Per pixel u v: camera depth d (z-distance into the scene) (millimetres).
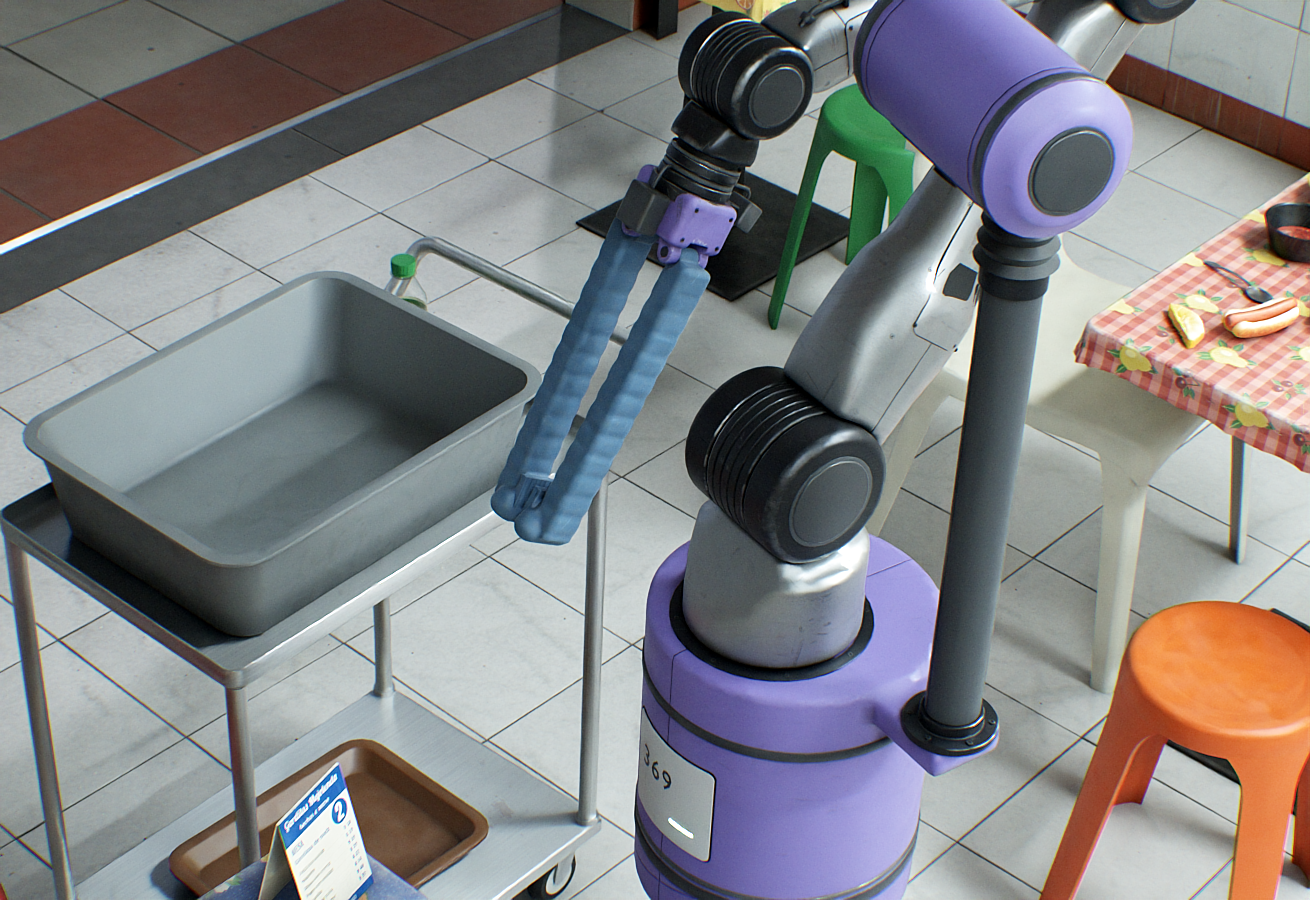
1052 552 4305
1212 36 5528
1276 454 3345
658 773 2468
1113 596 3914
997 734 2316
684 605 2403
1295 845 3661
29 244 5021
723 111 2025
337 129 5465
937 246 2251
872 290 2257
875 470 2295
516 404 2978
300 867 2438
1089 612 4171
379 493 2862
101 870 3374
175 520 2990
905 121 1933
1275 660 3376
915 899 3605
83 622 4045
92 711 3867
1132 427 3826
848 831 2431
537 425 2155
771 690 2336
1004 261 2002
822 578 2318
